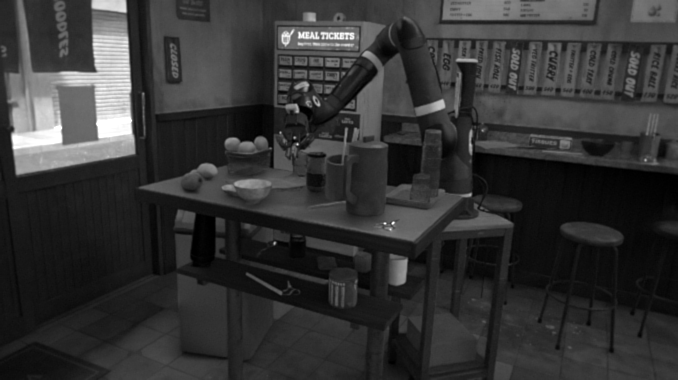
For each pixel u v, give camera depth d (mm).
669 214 2849
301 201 1621
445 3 3146
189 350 2363
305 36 3210
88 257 2787
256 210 1508
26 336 2459
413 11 3259
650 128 2806
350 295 1553
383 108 3485
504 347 2541
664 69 2722
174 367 2271
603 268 3063
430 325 1969
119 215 2936
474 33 3120
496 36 3067
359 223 1423
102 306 2789
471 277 3343
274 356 2387
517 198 3206
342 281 1535
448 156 1832
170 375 2213
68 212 2635
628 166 2592
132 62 2857
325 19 3542
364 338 2575
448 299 3043
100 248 2850
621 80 2822
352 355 2421
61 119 2537
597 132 2928
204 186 1759
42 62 2404
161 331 2563
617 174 2926
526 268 3270
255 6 3666
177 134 3155
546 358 2459
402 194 1729
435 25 3215
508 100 3111
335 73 3164
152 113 2957
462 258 2322
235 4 3467
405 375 2281
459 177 1980
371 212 1483
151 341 2469
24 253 2399
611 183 2949
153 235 3151
